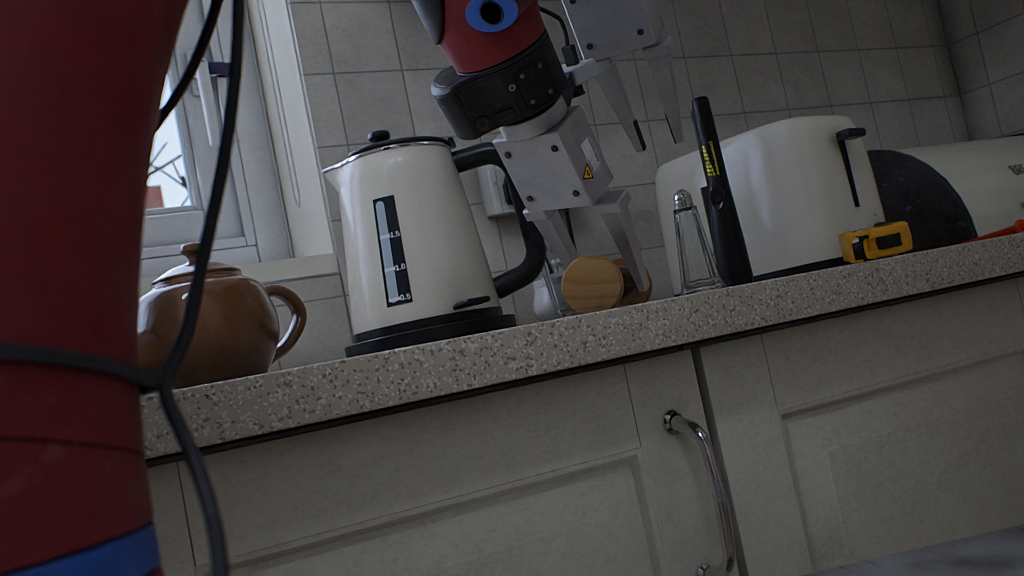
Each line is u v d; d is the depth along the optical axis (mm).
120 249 270
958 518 987
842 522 920
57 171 246
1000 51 1889
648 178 1600
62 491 241
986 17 1903
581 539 796
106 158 262
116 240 267
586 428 813
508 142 894
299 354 1302
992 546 432
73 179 250
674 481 843
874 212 1233
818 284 897
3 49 237
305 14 1381
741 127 1705
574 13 963
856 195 1219
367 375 695
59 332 245
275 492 694
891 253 1080
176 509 664
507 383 814
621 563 811
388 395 700
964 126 1965
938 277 968
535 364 756
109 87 262
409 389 707
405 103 1428
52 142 245
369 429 732
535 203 926
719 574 817
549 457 794
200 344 849
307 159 1392
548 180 899
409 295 1008
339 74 1389
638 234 1574
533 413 794
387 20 1436
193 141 1474
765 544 875
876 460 950
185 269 882
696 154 1305
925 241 1515
